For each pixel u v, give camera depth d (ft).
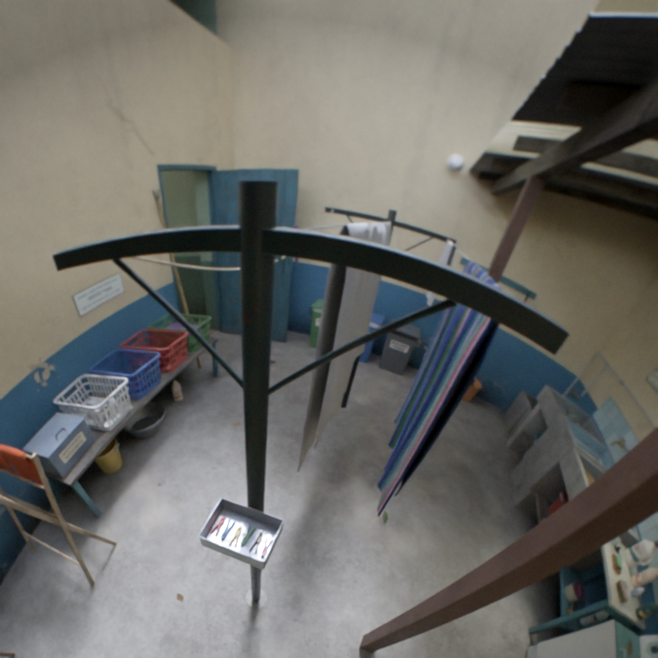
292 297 9.493
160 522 6.867
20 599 6.017
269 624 5.987
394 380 9.668
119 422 6.224
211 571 6.406
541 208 2.794
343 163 4.046
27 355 4.308
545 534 1.641
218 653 5.738
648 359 3.133
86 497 6.201
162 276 6.224
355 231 1.821
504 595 2.271
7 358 3.920
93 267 4.273
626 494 0.916
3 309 3.196
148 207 4.102
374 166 3.859
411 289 7.358
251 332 1.344
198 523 6.866
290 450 7.840
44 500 6.707
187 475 7.434
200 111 2.557
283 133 3.509
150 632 5.857
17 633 5.692
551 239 3.337
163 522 6.868
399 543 6.784
